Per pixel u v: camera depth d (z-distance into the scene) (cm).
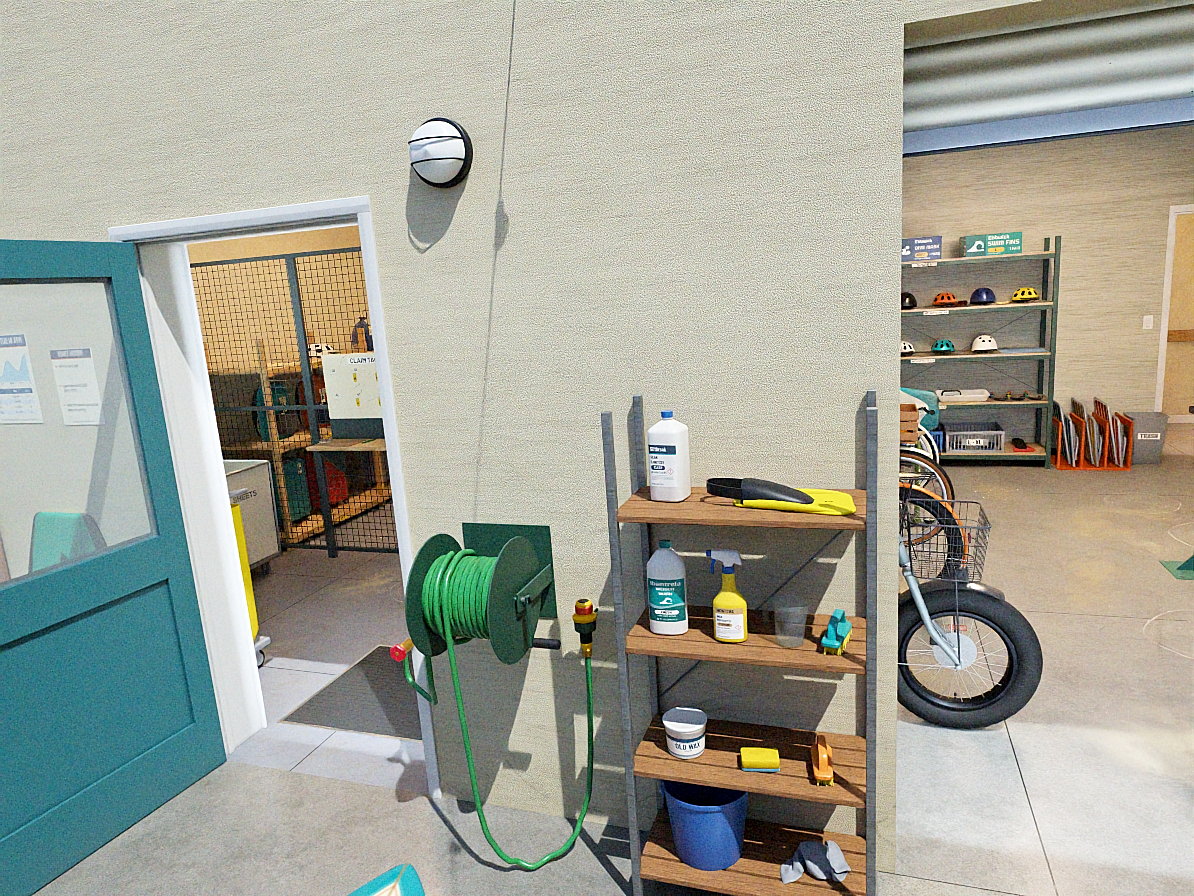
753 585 235.9
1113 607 410.3
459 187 239.5
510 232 237.2
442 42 231.5
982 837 253.3
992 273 712.7
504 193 235.2
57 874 264.2
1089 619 398.9
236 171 264.3
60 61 278.5
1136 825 253.7
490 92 230.0
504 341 245.5
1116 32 202.8
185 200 273.7
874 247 205.3
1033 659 295.7
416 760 318.0
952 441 749.6
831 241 208.4
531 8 221.0
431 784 292.0
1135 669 348.2
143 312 288.3
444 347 252.8
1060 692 334.1
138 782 290.3
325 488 571.6
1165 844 244.8
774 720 243.0
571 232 231.0
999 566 476.3
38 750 259.1
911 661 369.2
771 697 241.7
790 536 229.0
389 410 263.1
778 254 213.5
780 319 216.9
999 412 735.2
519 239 236.7
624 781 265.6
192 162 269.3
